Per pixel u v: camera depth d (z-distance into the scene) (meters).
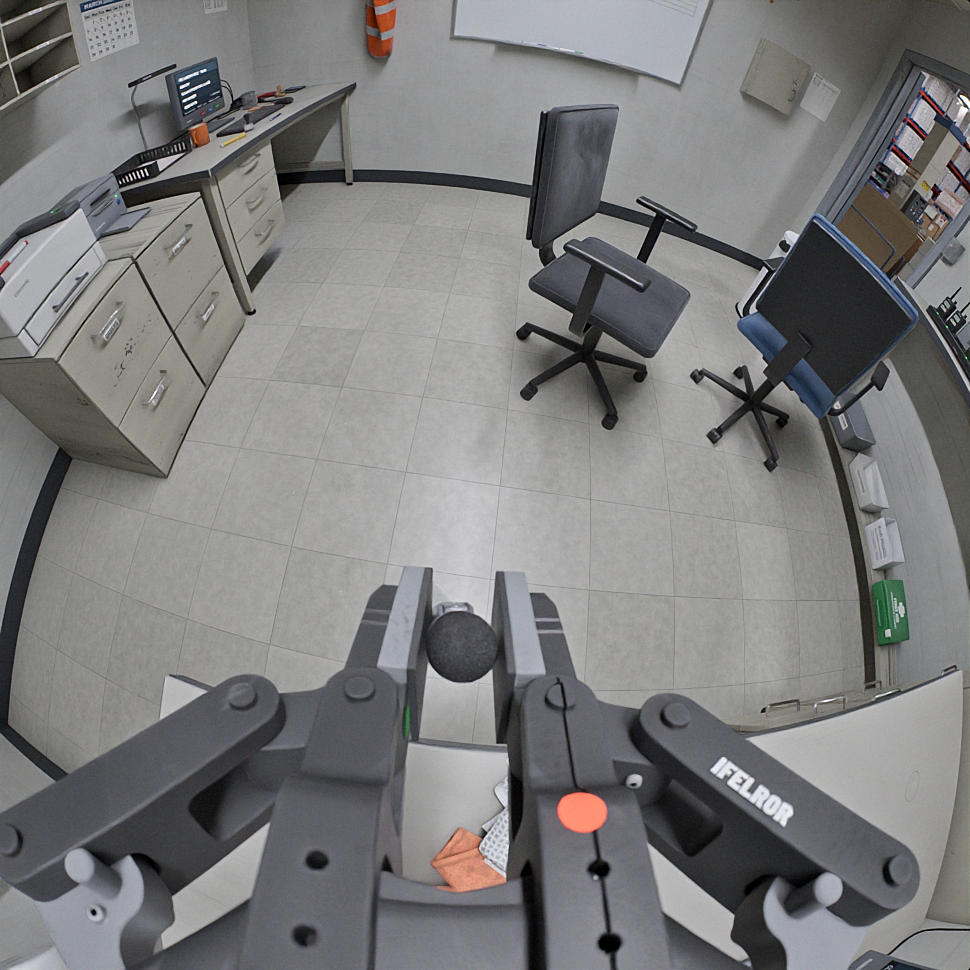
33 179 0.508
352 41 1.271
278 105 1.205
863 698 0.730
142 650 0.927
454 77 1.526
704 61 1.159
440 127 1.838
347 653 1.043
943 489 0.968
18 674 0.734
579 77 1.452
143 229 0.810
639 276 0.853
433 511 1.257
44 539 0.987
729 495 1.414
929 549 1.013
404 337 1.556
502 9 1.103
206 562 1.088
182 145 0.942
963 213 0.602
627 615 1.178
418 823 0.311
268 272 1.690
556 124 0.702
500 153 1.984
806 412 1.715
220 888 0.230
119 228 0.792
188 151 0.957
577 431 1.448
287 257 1.752
